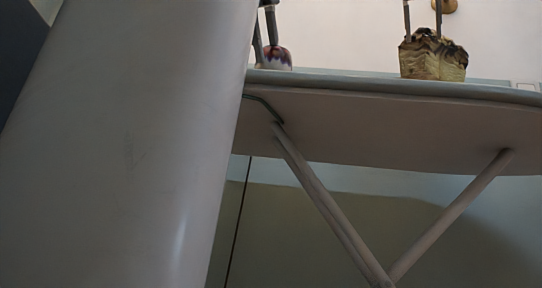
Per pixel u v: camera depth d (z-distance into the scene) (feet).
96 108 0.733
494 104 2.459
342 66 4.258
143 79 0.744
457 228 3.444
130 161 0.670
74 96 0.759
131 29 0.809
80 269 0.597
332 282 3.305
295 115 2.843
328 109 2.714
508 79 4.076
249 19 0.950
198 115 0.734
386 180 3.667
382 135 2.953
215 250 3.470
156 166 0.670
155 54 0.768
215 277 3.372
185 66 0.759
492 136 2.771
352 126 2.886
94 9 0.867
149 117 0.707
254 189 3.695
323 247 3.432
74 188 0.663
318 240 3.460
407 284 3.268
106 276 0.591
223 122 0.800
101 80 0.762
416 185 3.632
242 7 0.907
